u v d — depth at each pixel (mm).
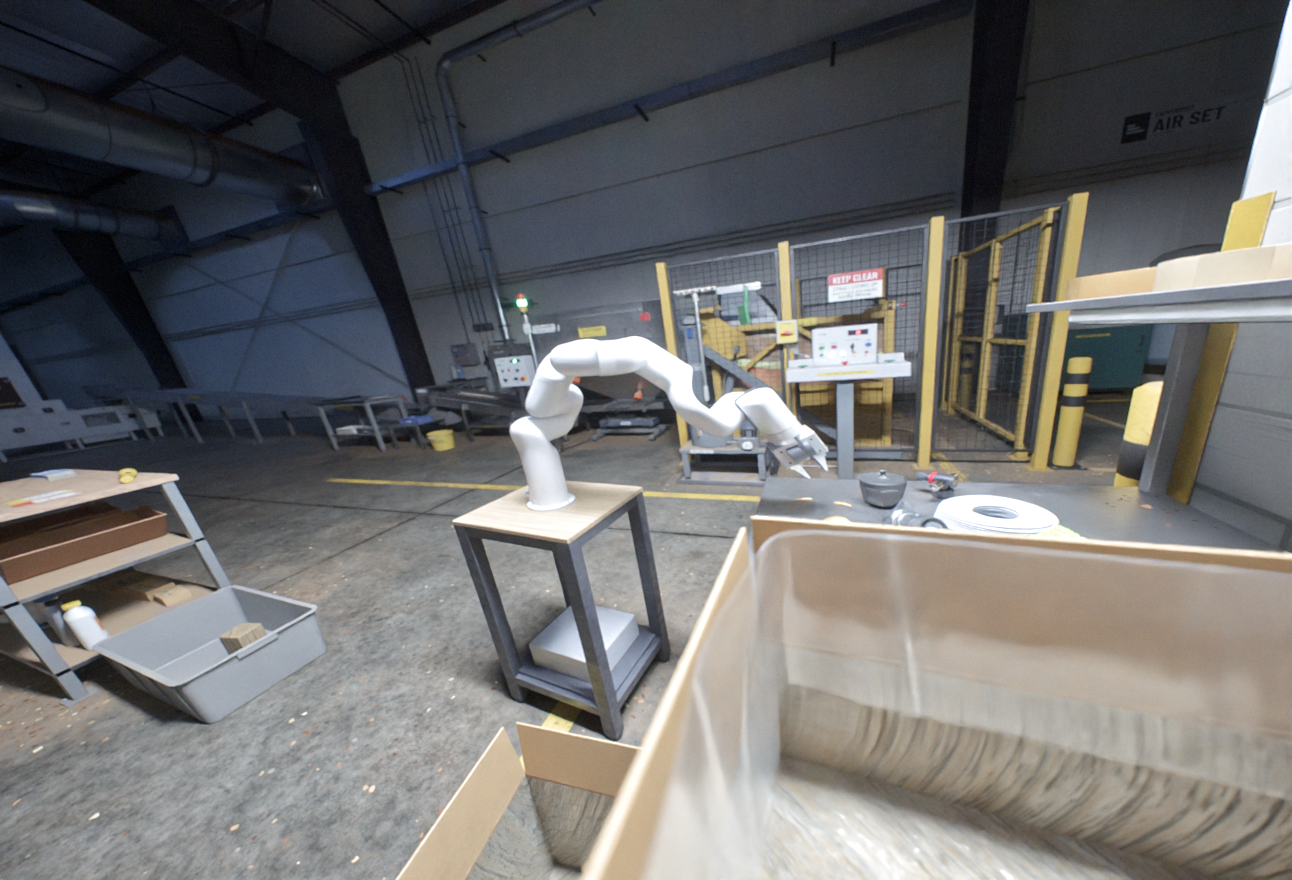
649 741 161
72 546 1553
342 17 6154
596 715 1214
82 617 1508
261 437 7119
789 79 5242
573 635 1266
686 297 3101
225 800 1068
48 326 13734
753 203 5837
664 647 1364
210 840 978
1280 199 669
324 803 1038
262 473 4746
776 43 5165
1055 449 2736
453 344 8434
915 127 5005
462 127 6841
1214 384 782
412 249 7979
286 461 5295
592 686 1079
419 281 8180
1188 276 528
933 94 4855
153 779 1144
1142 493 887
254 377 10994
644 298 6812
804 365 2675
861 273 2690
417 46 6633
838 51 4849
